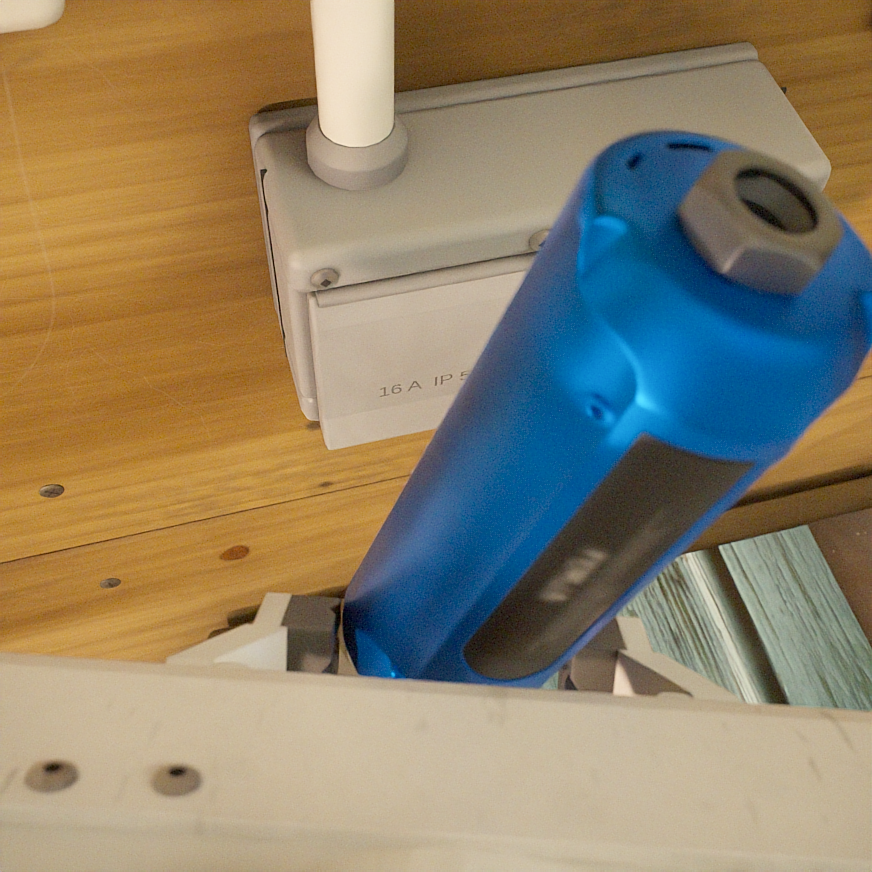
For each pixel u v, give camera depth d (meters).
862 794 0.139
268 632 0.190
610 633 0.200
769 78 0.276
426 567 0.171
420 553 0.172
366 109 0.232
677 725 0.152
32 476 0.364
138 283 0.301
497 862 0.101
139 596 0.456
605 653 0.194
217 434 0.373
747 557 0.506
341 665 0.219
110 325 0.313
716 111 0.268
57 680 0.152
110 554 0.420
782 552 0.508
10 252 0.279
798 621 0.489
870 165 0.347
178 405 0.353
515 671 0.178
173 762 0.136
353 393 0.280
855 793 0.139
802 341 0.122
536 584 0.155
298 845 0.126
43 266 0.286
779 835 0.130
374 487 0.434
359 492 0.433
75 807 0.126
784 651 0.480
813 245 0.121
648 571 0.152
